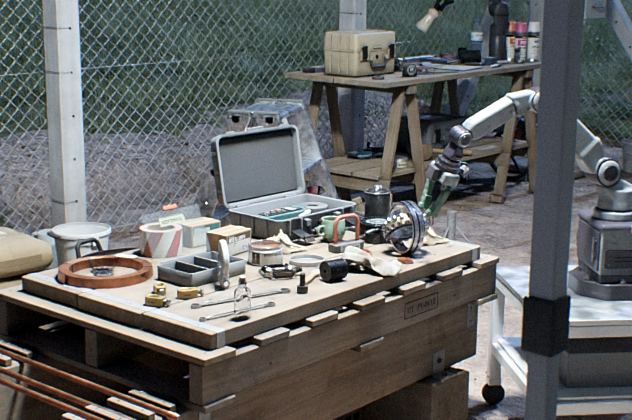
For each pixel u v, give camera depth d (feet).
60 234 14.499
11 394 9.428
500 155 21.598
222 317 8.883
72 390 9.908
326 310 9.499
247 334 8.798
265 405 9.216
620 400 10.297
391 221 10.656
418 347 10.759
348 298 9.690
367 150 20.750
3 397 9.372
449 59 21.320
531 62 21.911
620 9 25.606
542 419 4.244
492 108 10.068
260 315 8.943
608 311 10.288
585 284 10.696
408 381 10.720
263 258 10.302
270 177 12.075
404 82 18.574
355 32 18.932
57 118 16.951
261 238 11.342
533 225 4.125
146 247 10.574
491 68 20.668
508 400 12.097
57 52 16.699
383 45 19.227
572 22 3.920
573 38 3.942
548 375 4.205
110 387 10.232
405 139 21.122
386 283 10.071
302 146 16.208
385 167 18.862
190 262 10.151
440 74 19.537
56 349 9.605
